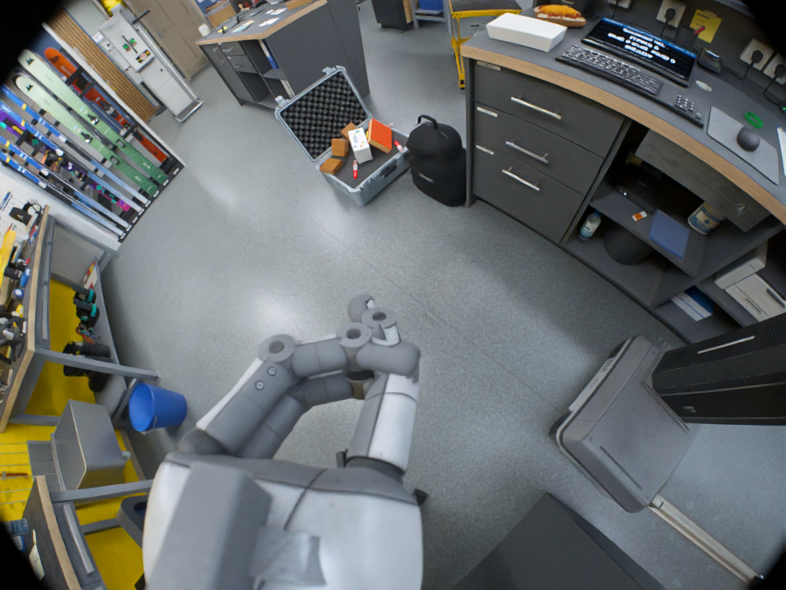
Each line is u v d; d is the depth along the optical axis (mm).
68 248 1719
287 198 1766
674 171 540
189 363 1498
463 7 1265
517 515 952
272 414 110
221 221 1850
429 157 1262
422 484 1072
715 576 588
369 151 1455
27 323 758
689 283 761
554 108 684
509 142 888
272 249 1638
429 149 1211
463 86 1788
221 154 2208
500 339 1215
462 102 1793
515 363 1168
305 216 1672
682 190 835
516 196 1154
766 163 356
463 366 1209
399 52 2256
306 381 126
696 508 750
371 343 117
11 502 477
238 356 1441
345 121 1551
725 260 582
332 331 1381
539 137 815
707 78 479
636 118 502
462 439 1107
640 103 478
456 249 1400
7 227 1149
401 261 1435
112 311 1872
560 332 1169
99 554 693
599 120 609
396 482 77
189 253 1823
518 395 1122
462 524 982
